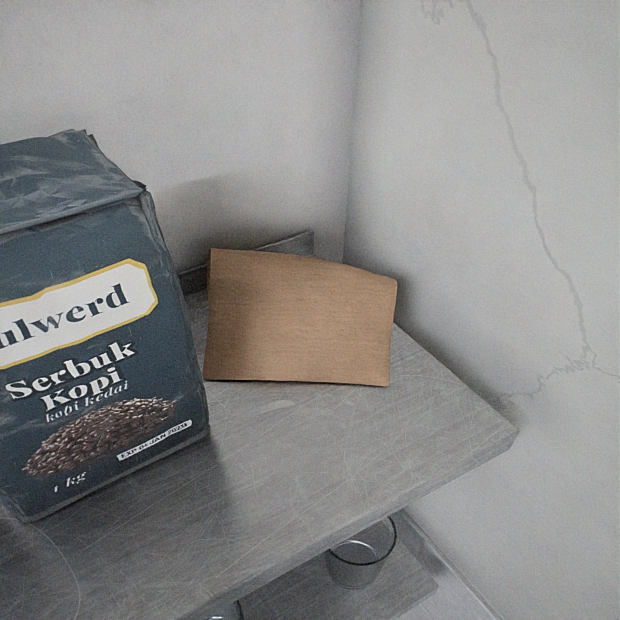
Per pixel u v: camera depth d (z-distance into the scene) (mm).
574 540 509
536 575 588
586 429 433
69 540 369
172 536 371
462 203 431
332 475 404
